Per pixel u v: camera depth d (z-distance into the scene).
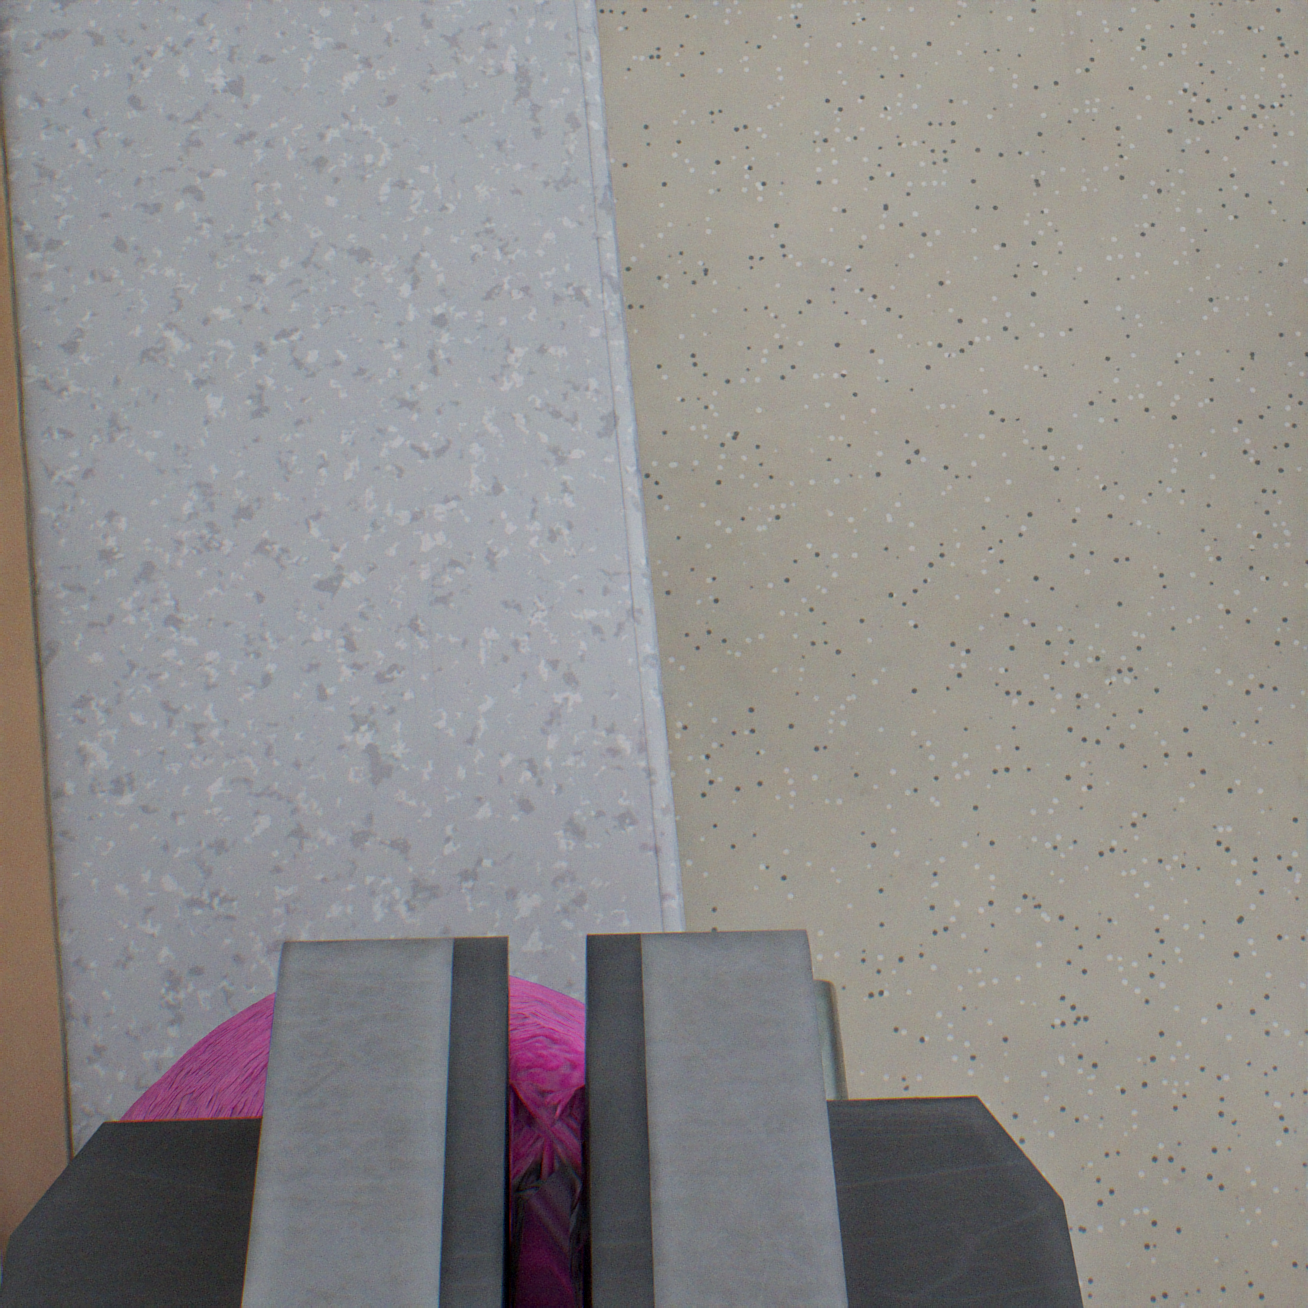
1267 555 1.461
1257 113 1.539
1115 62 1.543
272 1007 0.229
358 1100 0.106
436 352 0.517
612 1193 0.103
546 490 0.510
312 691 0.495
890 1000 1.375
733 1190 0.103
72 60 0.529
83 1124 0.470
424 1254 0.100
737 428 1.460
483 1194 0.102
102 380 0.510
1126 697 1.431
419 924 0.484
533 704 0.498
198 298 0.516
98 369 0.511
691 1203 0.103
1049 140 1.525
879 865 1.395
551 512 0.509
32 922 0.476
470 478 0.510
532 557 0.506
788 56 1.529
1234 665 1.441
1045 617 1.441
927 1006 1.375
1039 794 1.412
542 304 0.521
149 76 0.529
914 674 1.427
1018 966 1.385
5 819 0.481
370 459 0.509
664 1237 0.101
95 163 0.523
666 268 1.485
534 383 0.516
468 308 0.520
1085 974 1.386
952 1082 1.365
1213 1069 1.376
